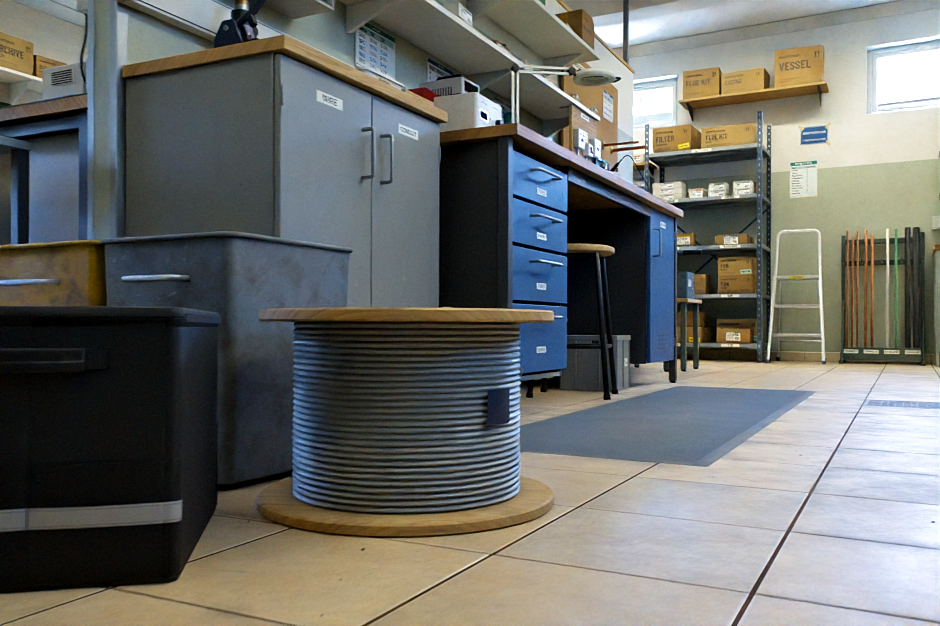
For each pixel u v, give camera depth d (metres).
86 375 0.880
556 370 2.822
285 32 2.550
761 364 6.302
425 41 3.168
